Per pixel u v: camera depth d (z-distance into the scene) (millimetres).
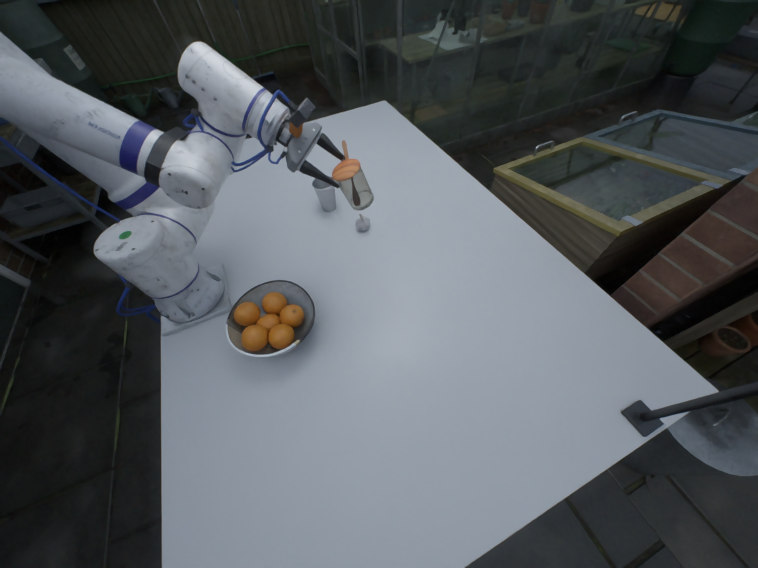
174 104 3595
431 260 984
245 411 734
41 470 1353
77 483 1315
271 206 1205
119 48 3220
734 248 622
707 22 2357
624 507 1149
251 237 1104
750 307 947
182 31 3328
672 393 698
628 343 776
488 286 909
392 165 1324
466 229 1059
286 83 3870
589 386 718
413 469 640
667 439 969
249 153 1462
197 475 659
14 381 1621
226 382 781
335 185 676
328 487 631
